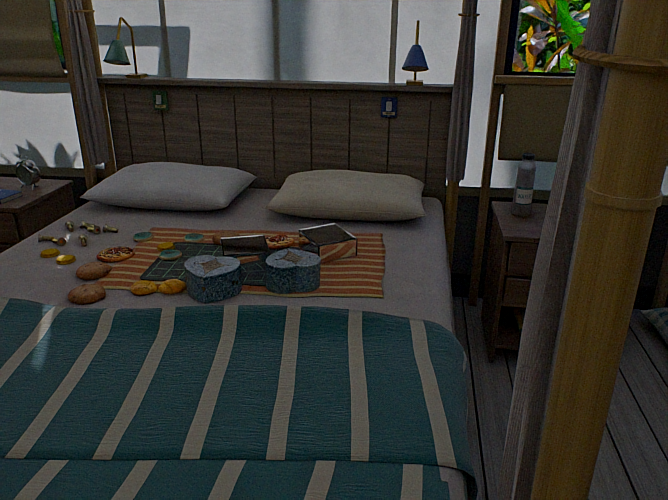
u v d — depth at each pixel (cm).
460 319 265.6
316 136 251.3
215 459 105.8
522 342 62.5
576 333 49.4
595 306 47.5
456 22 235.5
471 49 218.8
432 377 128.2
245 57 252.9
